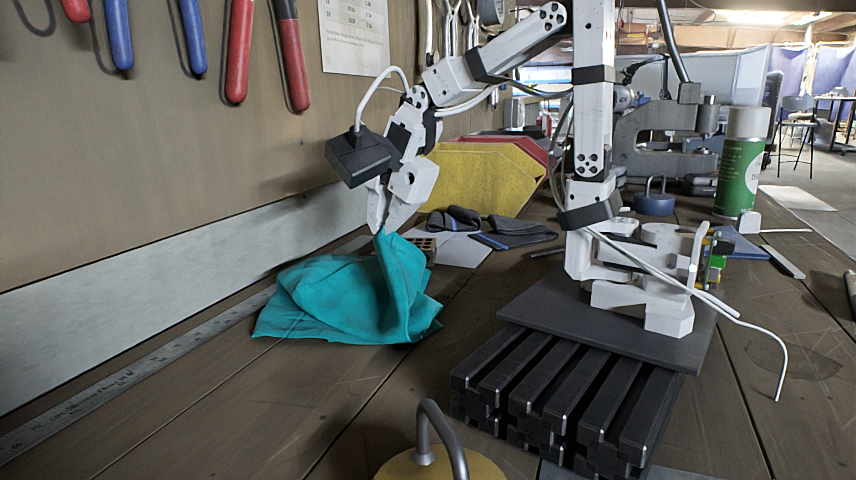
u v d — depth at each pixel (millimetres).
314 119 667
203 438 331
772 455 304
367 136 409
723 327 470
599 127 360
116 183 409
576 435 282
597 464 277
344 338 456
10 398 375
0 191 329
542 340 369
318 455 314
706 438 321
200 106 484
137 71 416
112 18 367
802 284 567
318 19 652
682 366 320
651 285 383
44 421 347
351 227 856
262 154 576
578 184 379
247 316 514
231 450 319
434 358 427
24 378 384
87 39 374
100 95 388
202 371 413
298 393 380
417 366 415
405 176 464
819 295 535
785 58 10480
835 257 653
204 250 549
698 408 351
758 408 349
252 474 299
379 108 841
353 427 340
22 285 377
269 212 648
